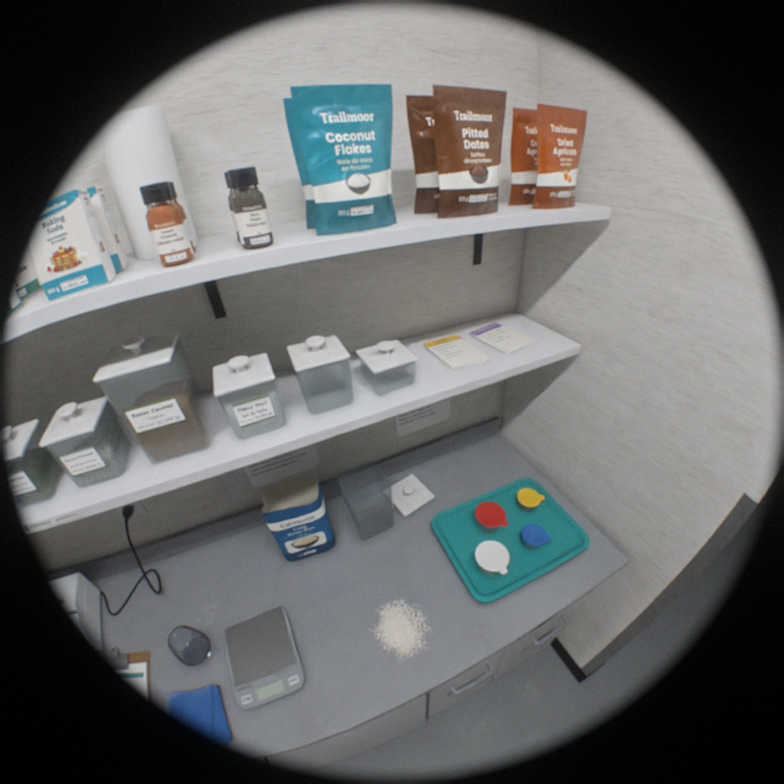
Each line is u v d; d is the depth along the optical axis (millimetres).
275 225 674
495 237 925
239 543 1032
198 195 604
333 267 787
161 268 442
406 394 742
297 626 825
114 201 545
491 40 646
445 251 885
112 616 824
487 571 913
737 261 502
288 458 1013
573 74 644
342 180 477
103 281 406
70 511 518
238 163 605
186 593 897
